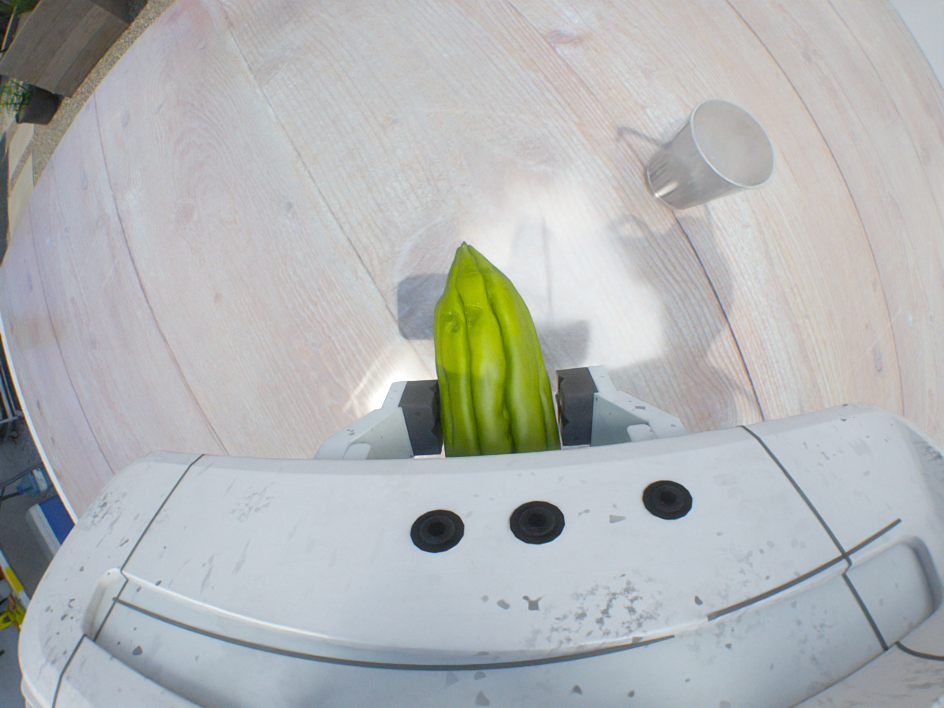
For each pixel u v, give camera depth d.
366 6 0.199
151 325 0.246
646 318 0.218
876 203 0.184
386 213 0.221
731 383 0.219
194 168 0.225
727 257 0.208
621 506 0.053
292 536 0.054
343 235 0.225
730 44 0.181
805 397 0.215
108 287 0.245
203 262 0.234
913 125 0.159
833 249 0.197
